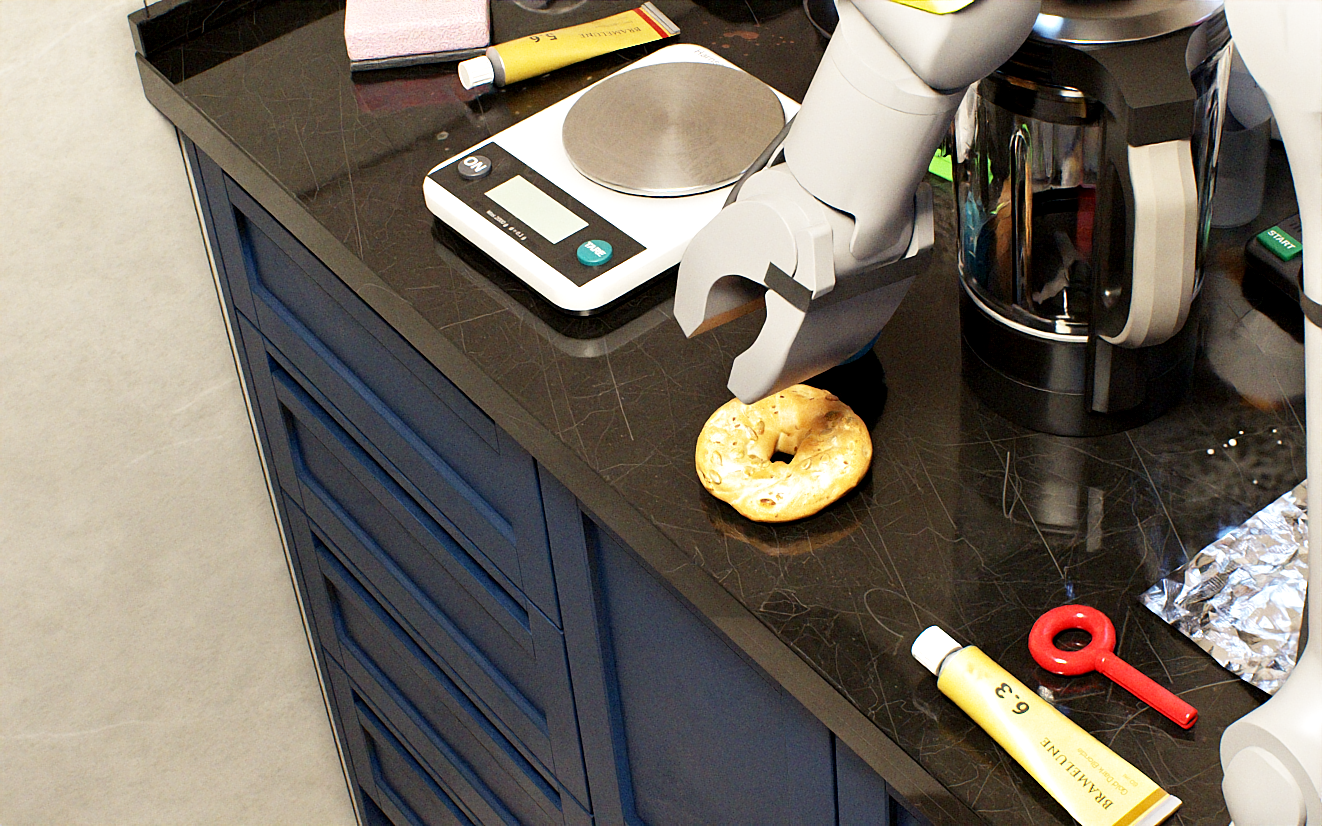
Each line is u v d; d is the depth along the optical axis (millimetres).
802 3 1672
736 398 1332
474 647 1760
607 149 1499
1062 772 1143
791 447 1327
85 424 1854
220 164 1648
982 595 1248
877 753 1205
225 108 1636
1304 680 998
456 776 1937
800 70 1611
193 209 1811
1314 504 949
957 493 1305
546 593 1560
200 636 2045
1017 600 1243
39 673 1956
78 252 1767
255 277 1786
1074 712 1185
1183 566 1248
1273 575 1236
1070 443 1326
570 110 1534
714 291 1194
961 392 1364
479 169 1504
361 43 1637
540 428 1379
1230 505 1281
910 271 1178
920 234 1171
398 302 1479
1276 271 1391
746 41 1642
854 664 1221
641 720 1543
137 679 2027
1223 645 1205
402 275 1484
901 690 1205
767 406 1327
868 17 1069
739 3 1678
